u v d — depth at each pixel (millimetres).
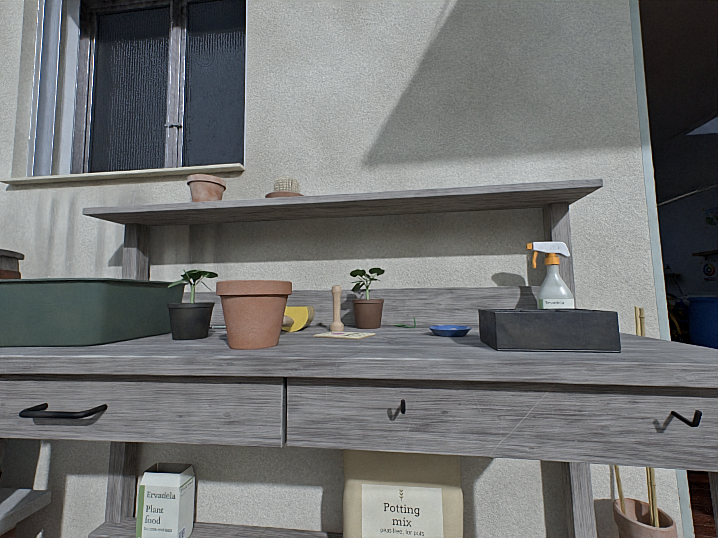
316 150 1072
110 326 635
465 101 1019
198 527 937
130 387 523
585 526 803
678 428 417
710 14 1989
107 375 530
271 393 491
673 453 416
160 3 1493
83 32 1513
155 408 514
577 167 955
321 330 819
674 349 493
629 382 403
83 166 1469
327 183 1056
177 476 878
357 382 477
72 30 1471
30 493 993
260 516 985
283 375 462
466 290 923
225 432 495
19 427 543
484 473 912
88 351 548
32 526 1083
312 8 1122
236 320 532
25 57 1288
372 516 742
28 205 1204
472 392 454
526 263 949
